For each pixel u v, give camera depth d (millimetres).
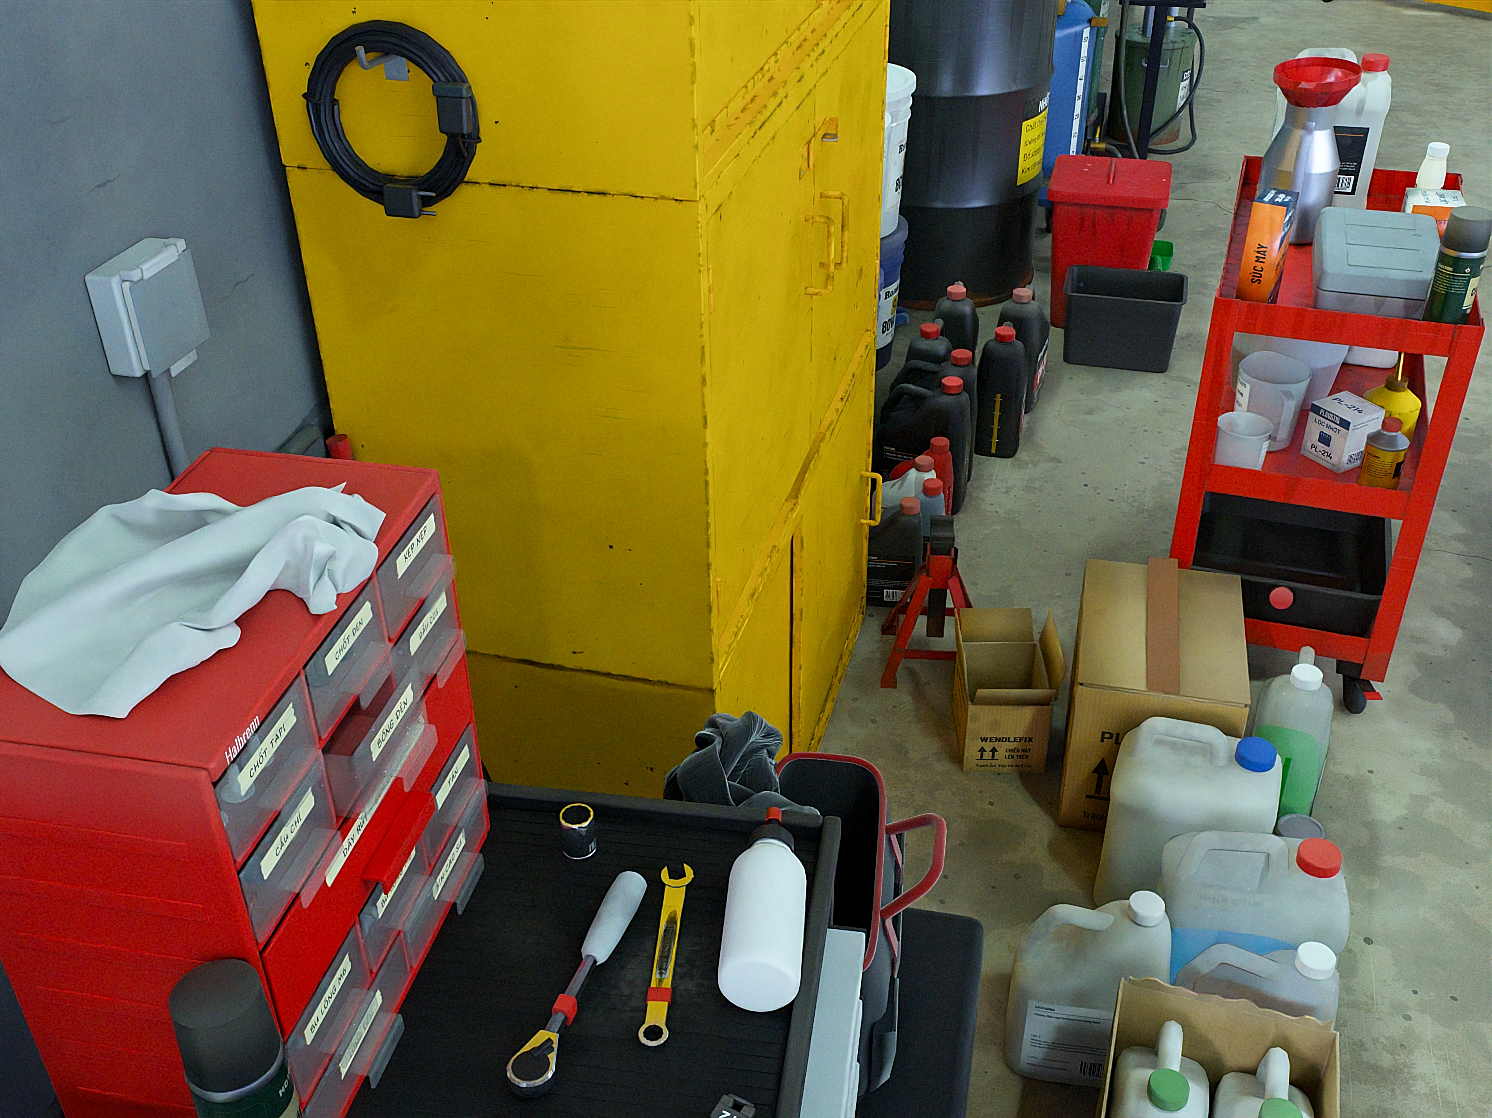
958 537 3144
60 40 1235
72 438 1312
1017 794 2481
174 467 1442
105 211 1315
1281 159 2575
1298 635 2590
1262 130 5376
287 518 865
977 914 2261
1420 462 2354
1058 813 2443
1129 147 4838
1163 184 3793
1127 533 3149
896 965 1564
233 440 1552
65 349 1288
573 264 1503
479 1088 966
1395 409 2562
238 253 1517
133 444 1394
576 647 1781
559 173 1450
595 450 1619
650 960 1052
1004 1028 2085
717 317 1557
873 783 1677
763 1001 1003
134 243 1358
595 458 1625
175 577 844
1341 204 2728
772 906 1020
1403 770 2522
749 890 1034
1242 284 2346
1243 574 2602
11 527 1254
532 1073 943
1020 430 3407
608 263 1492
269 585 834
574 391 1585
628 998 1025
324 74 1425
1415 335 2256
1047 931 1916
